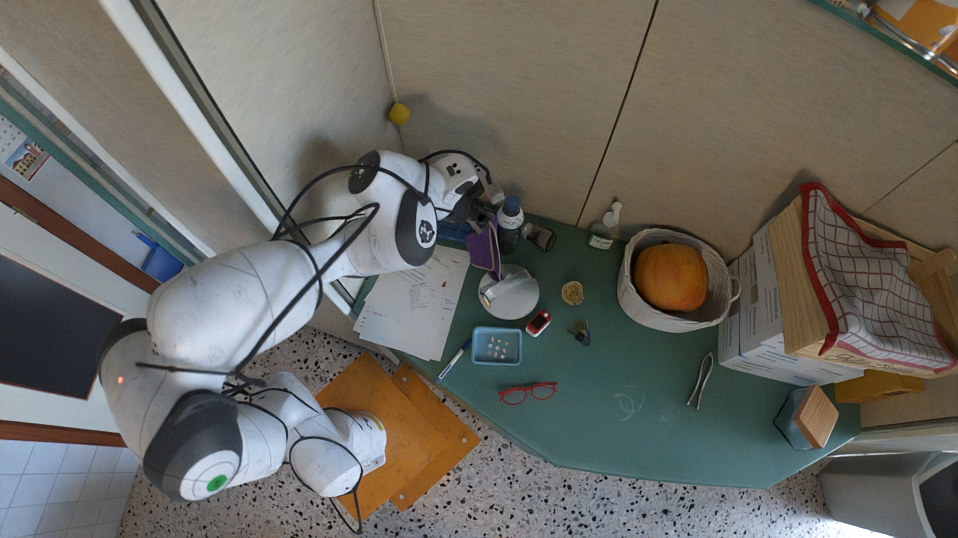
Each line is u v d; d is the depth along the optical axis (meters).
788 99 0.442
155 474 0.192
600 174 0.798
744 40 0.399
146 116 0.351
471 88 0.691
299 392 0.557
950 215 0.411
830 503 1.084
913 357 0.382
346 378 0.920
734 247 0.832
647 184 0.771
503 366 0.833
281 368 1.484
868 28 0.183
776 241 0.604
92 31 0.216
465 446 1.354
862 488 0.908
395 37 0.613
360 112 0.668
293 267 0.331
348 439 0.575
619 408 0.784
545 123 0.720
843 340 0.397
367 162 0.481
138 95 0.310
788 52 0.377
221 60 0.311
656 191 0.778
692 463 0.713
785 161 0.548
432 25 0.572
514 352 0.844
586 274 0.936
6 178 0.547
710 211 0.761
